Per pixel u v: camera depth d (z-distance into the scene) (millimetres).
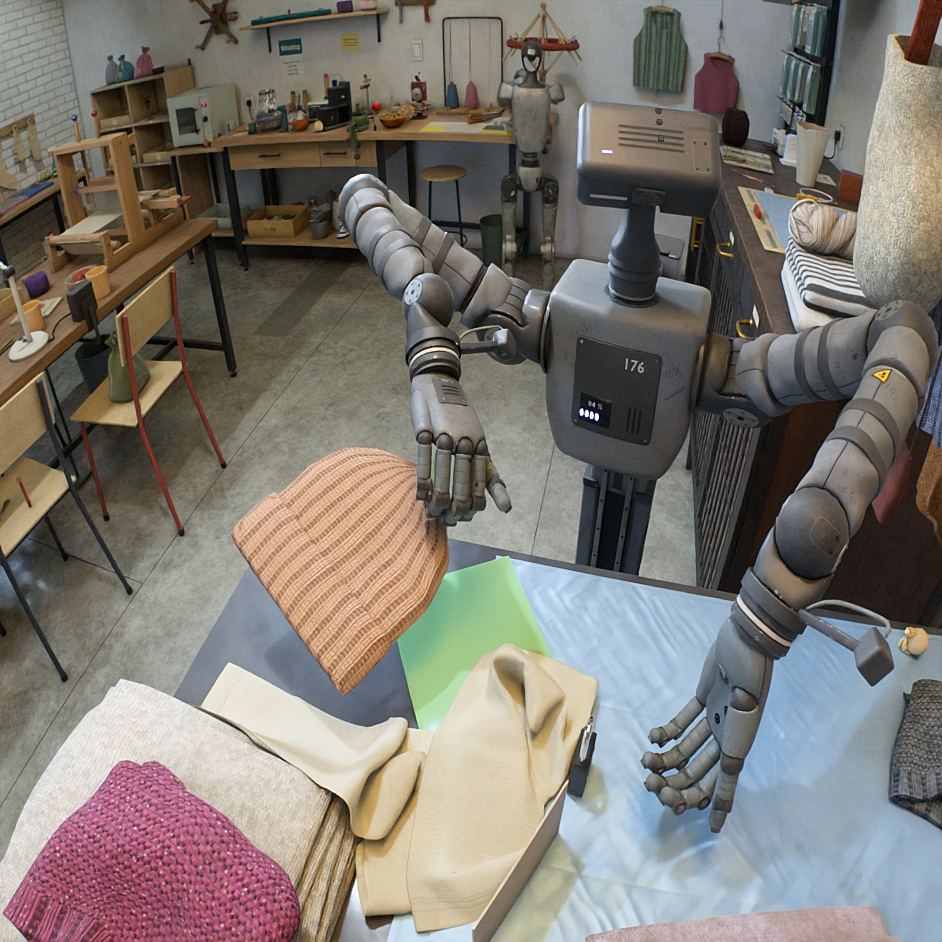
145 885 393
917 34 606
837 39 2355
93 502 2517
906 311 508
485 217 4019
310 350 3378
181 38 4054
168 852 406
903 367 472
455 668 678
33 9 3807
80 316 2065
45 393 1653
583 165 668
